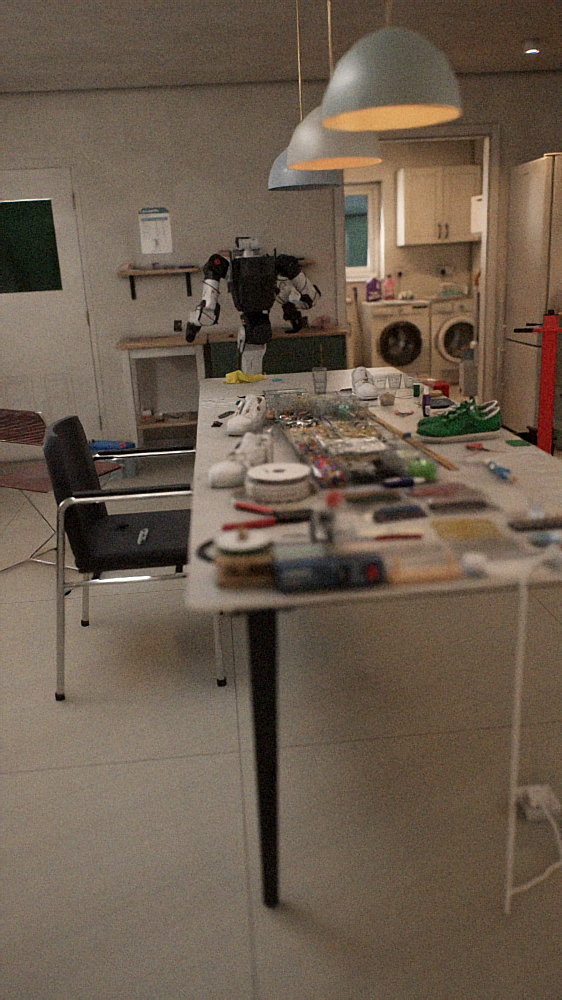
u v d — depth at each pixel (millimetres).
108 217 5345
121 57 4377
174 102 5169
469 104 5316
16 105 5101
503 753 2141
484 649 2702
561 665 2572
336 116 1779
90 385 5669
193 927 1635
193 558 1568
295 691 2506
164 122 5199
